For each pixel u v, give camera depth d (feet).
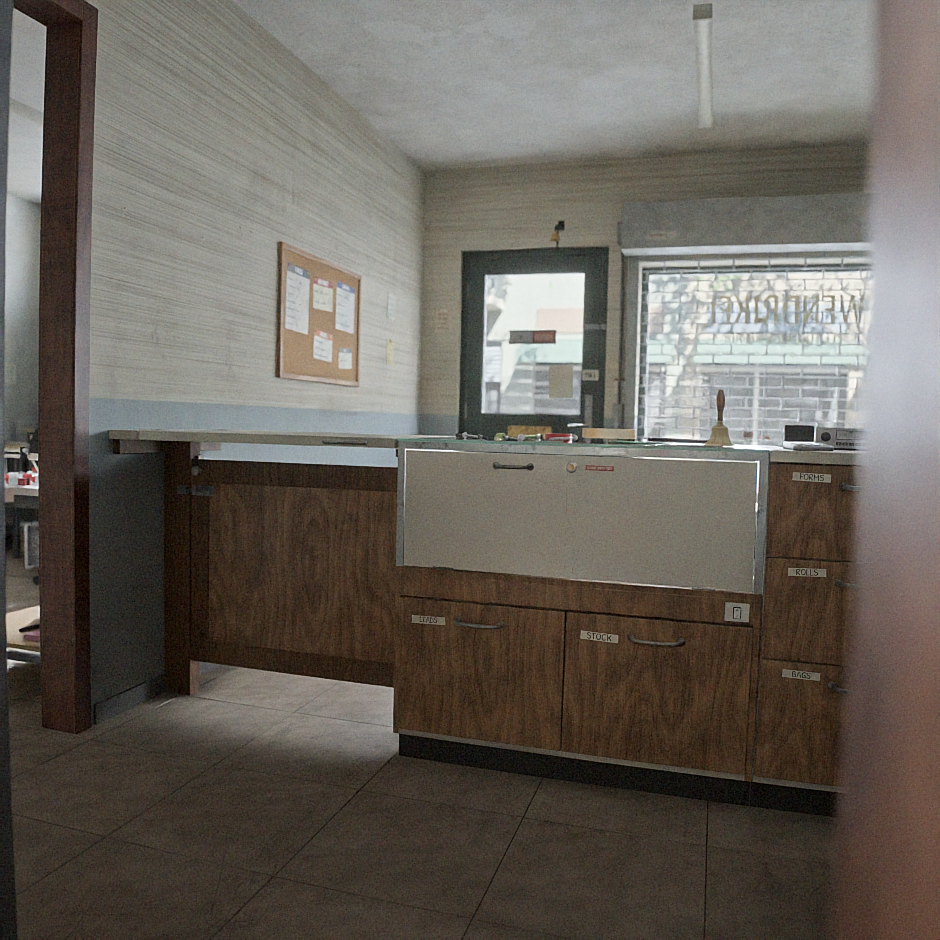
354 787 7.111
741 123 13.932
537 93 12.969
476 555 7.334
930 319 0.823
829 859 6.001
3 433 3.898
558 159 16.233
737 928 5.138
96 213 8.094
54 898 5.234
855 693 1.144
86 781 7.004
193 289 9.706
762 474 6.593
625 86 12.580
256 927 5.045
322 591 8.790
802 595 6.482
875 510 1.069
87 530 8.118
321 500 8.748
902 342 0.947
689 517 6.772
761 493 6.601
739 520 6.654
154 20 8.752
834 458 6.365
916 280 0.886
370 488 8.548
